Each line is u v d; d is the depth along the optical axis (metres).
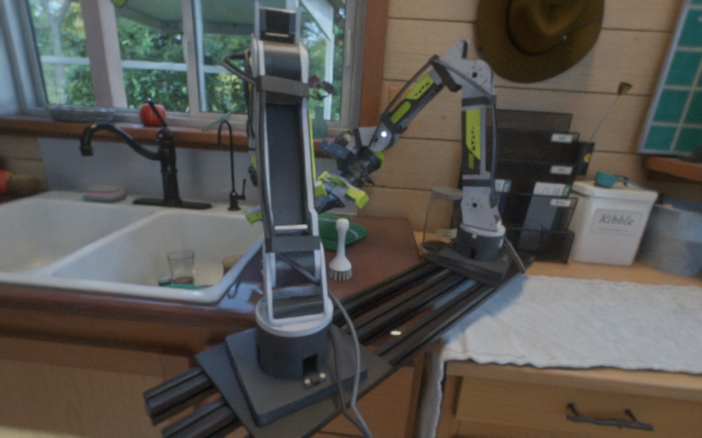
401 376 0.643
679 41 0.923
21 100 1.236
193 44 1.146
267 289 0.389
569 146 0.991
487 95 0.667
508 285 0.838
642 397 0.589
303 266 0.405
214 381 0.414
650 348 0.640
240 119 1.210
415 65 1.024
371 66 1.017
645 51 0.967
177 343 0.685
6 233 1.026
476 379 0.604
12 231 1.042
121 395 0.722
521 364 0.575
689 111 0.973
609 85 1.000
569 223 0.987
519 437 0.661
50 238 1.129
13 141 1.197
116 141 1.152
